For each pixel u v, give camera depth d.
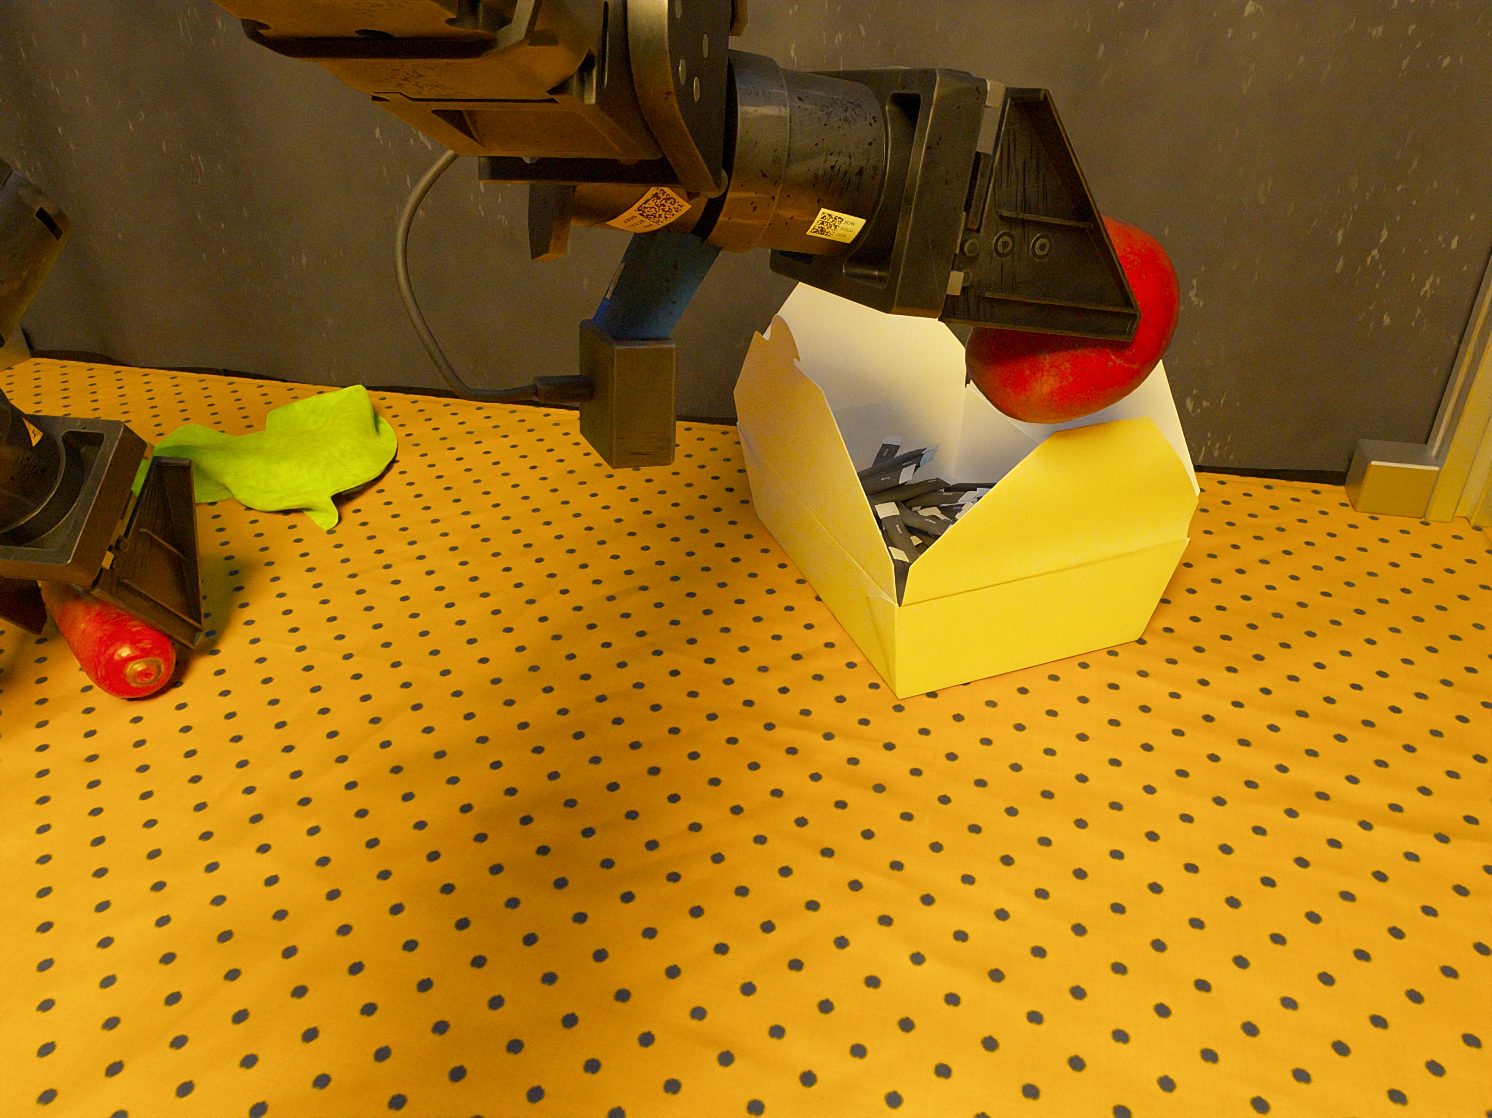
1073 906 0.425
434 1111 0.358
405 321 0.870
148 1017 0.391
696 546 0.668
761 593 0.622
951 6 0.645
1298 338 0.695
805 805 0.476
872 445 0.701
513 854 0.454
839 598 0.576
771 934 0.417
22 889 0.443
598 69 0.222
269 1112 0.359
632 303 0.347
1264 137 0.640
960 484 0.666
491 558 0.661
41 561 0.466
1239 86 0.632
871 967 0.403
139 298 0.918
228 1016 0.390
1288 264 0.672
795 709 0.532
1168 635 0.579
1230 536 0.666
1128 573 0.534
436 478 0.755
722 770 0.496
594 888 0.438
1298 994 0.390
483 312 0.844
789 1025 0.383
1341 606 0.599
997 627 0.525
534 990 0.397
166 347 0.940
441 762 0.504
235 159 0.826
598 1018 0.387
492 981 0.401
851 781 0.488
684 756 0.504
